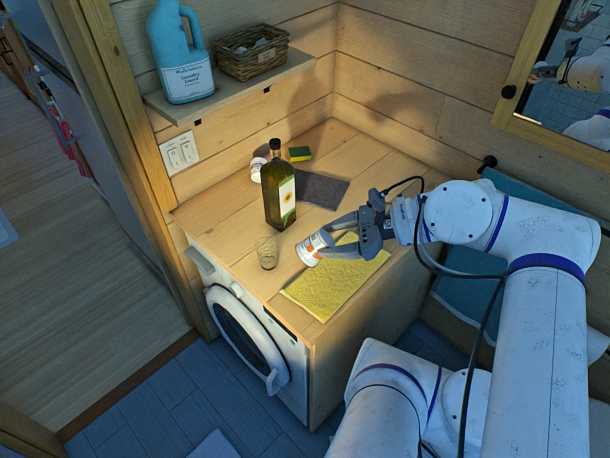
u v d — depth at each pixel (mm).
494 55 1066
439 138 1337
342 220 870
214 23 1052
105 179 1773
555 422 386
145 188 1168
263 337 1257
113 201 1939
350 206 1287
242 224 1236
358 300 1066
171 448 1609
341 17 1363
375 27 1287
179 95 957
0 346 1924
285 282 1085
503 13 997
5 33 2808
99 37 858
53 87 1527
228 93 1013
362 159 1456
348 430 565
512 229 590
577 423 390
